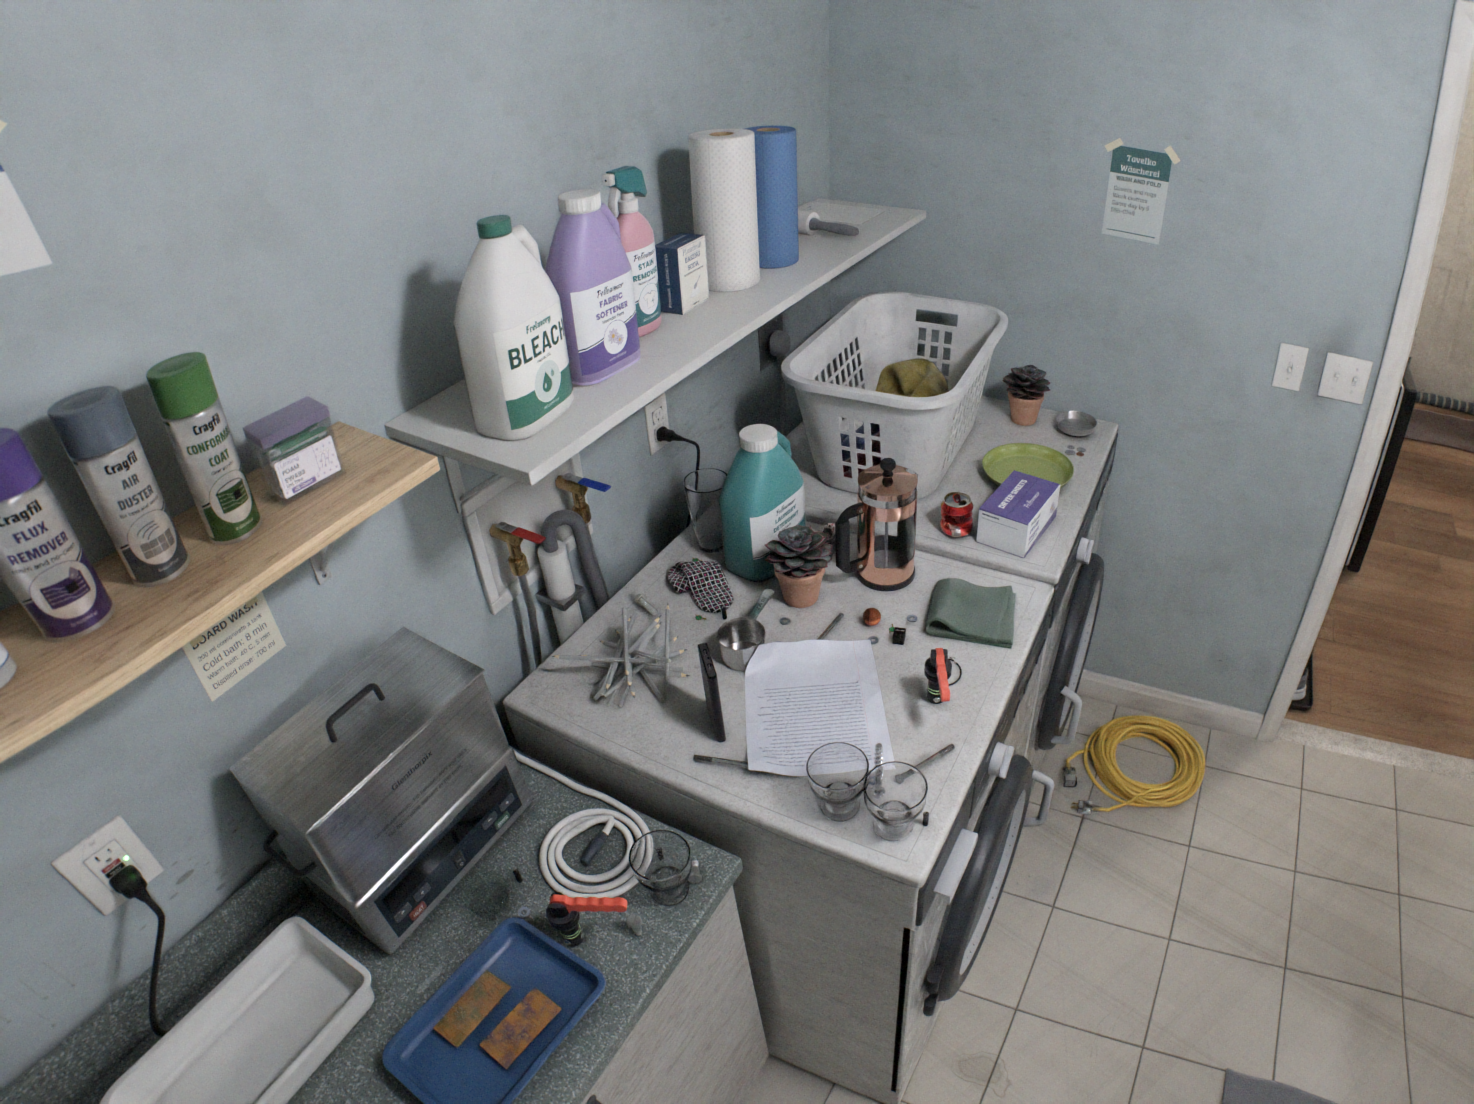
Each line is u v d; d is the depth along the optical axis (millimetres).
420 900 987
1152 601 2399
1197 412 2100
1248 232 1855
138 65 689
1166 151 1853
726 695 1337
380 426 1106
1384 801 2178
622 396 1184
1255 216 1832
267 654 970
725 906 1189
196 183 776
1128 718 2501
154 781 828
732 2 1651
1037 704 1811
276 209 880
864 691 1350
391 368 1105
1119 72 1817
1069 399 2235
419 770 971
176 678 845
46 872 736
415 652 1085
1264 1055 1573
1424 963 1718
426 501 1213
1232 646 2350
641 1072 1020
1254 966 1775
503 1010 907
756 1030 1437
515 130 1220
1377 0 1508
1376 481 2914
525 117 1231
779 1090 1556
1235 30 1668
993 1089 1558
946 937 1306
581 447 1088
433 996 889
